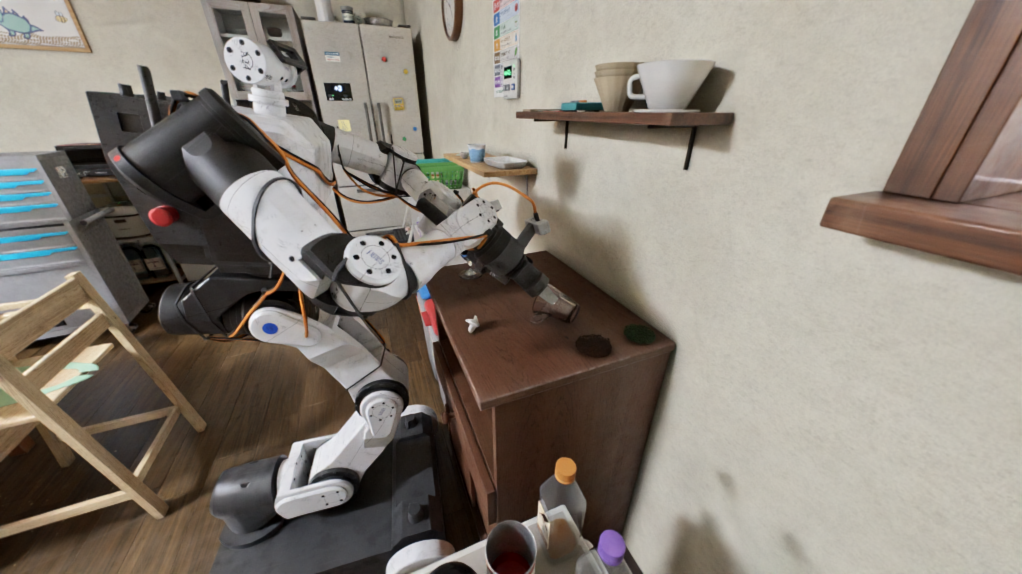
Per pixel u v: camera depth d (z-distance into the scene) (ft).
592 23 2.696
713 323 2.156
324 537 3.330
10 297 6.291
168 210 1.911
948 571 1.363
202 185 1.469
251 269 2.257
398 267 1.607
